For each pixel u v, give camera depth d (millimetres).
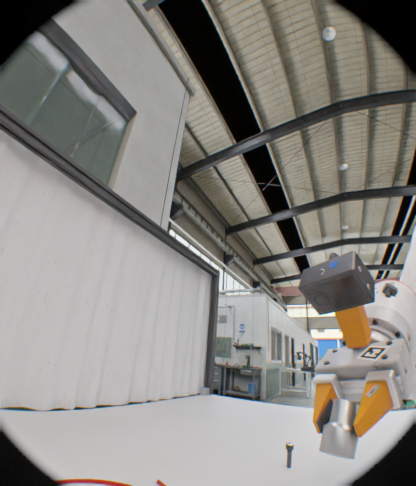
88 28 961
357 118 8910
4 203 570
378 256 19730
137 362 928
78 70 982
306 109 8908
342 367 221
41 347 616
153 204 1267
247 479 358
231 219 15741
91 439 452
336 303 243
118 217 928
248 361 6466
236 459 444
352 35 6178
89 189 782
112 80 1088
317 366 246
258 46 6945
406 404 4288
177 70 1657
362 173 11591
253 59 7343
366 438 544
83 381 711
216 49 7084
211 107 8915
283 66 7315
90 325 750
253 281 20322
